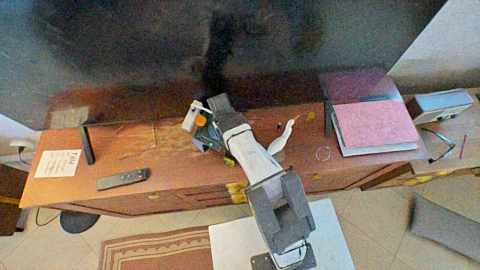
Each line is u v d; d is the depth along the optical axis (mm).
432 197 1634
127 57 544
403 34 589
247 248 715
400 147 859
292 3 470
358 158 852
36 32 458
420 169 1042
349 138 857
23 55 503
